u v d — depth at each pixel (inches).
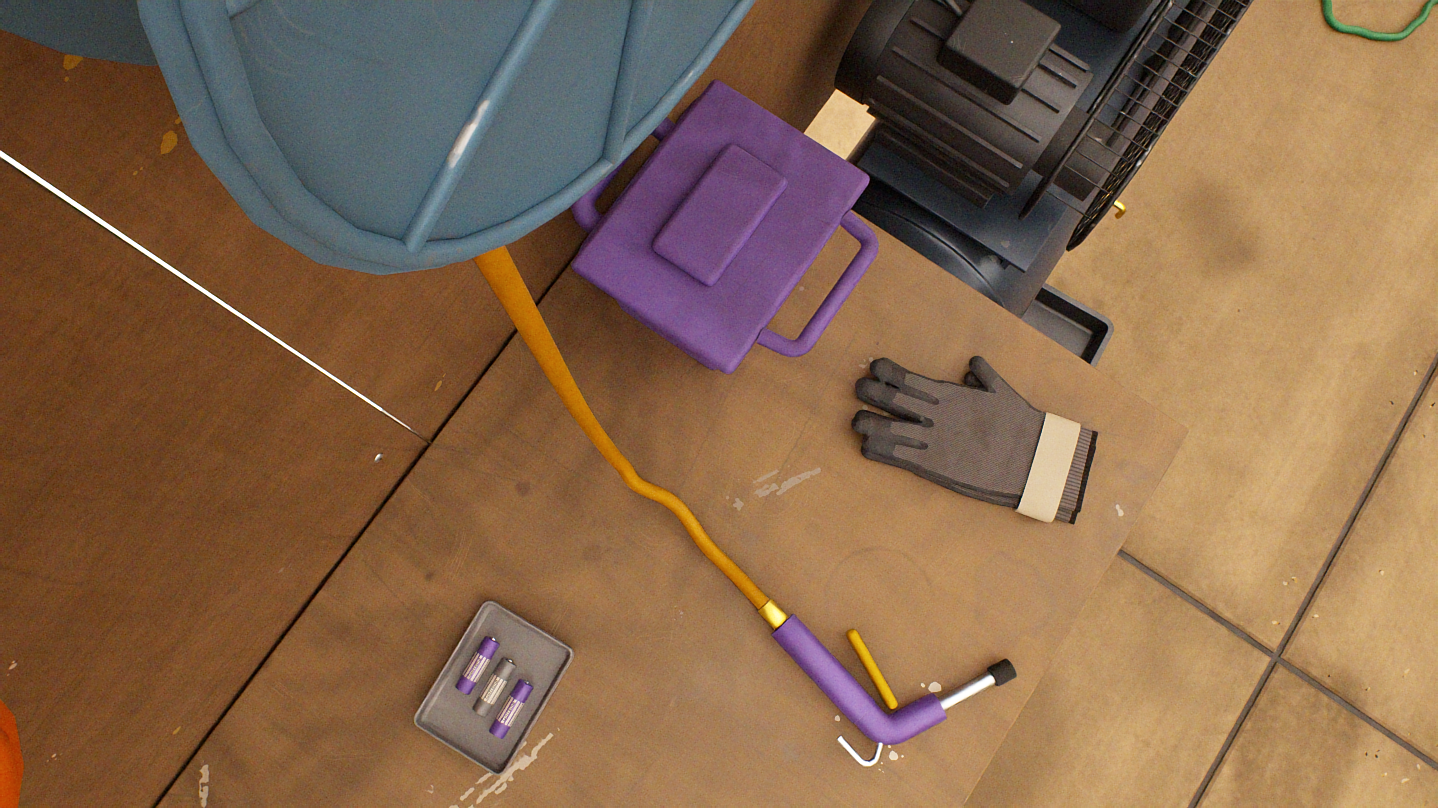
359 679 34.44
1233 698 67.80
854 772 33.88
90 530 21.33
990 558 35.42
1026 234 51.83
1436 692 67.90
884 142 52.33
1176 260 74.49
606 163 14.61
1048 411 36.56
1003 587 35.21
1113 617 68.94
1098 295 73.87
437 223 11.41
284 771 33.78
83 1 11.39
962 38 44.36
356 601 35.00
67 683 24.17
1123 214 70.03
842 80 49.12
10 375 16.68
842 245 37.88
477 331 34.23
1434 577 69.57
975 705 34.36
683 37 14.59
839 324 37.22
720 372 36.81
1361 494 71.17
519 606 35.00
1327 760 66.94
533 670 34.47
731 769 33.88
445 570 35.25
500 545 35.44
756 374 36.80
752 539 35.53
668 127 33.86
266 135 7.67
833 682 33.50
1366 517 70.46
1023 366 36.91
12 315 15.95
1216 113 77.08
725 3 15.26
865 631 34.87
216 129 7.42
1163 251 74.63
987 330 37.20
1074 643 68.56
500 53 10.37
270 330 22.96
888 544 35.51
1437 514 70.52
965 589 35.19
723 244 31.19
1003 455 35.39
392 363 29.80
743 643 34.77
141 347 19.29
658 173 32.28
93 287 17.20
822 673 33.58
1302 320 73.55
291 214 8.65
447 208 11.41
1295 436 71.69
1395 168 76.21
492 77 10.48
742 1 15.64
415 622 34.86
